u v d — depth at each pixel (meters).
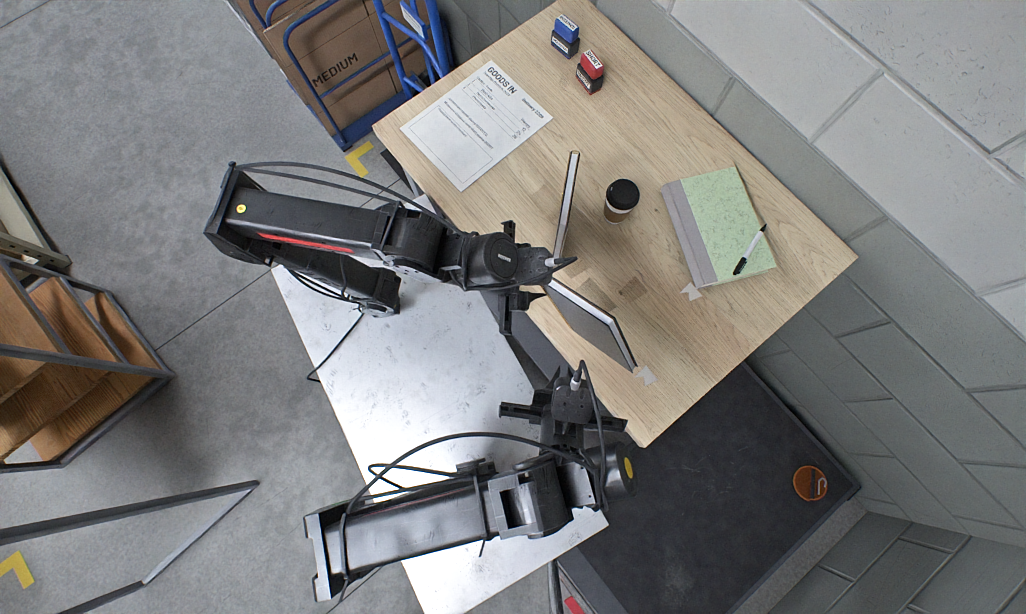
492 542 0.874
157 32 2.249
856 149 0.872
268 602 1.658
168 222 2.011
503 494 0.511
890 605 1.322
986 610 1.125
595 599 1.482
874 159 0.857
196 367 1.860
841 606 1.441
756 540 1.519
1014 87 0.636
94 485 1.755
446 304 0.985
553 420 0.610
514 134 1.082
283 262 0.704
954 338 0.962
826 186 0.976
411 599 1.658
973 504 1.238
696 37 1.000
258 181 2.056
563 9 1.170
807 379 1.492
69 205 2.032
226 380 1.847
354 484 1.752
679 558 1.507
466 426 0.924
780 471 1.570
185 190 2.047
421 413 0.931
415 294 0.990
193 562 1.690
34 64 2.208
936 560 1.340
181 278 1.949
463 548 0.871
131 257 1.973
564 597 1.658
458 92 1.111
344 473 1.761
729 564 1.502
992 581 1.174
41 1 2.296
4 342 1.404
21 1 2.296
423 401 0.936
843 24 0.756
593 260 1.010
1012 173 0.700
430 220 0.571
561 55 1.137
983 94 0.668
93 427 1.756
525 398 0.937
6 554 1.699
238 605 1.656
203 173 2.066
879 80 0.766
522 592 1.662
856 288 1.087
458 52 2.059
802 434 1.598
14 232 1.894
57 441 1.731
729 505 1.545
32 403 1.577
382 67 1.947
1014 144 0.676
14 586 1.673
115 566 1.688
